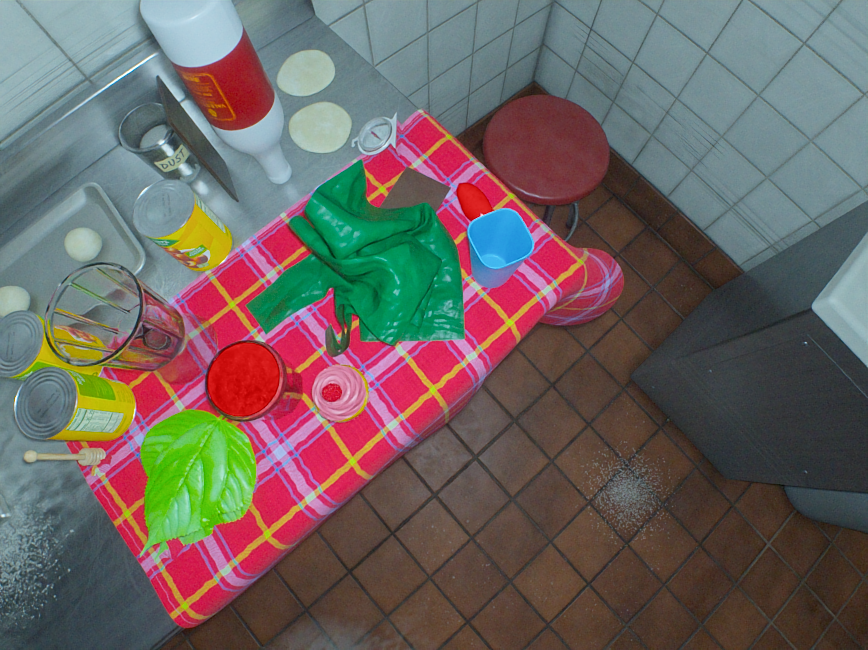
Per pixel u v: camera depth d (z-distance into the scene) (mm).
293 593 1205
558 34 1269
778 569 1233
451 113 1294
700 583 1224
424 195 605
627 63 1156
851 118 810
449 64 1104
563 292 586
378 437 526
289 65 667
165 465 480
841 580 1222
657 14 993
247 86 427
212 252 554
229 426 510
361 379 513
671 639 1184
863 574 1226
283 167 590
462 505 1276
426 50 1004
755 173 1074
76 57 524
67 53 513
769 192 1076
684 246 1447
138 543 490
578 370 1384
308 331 561
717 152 1123
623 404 1358
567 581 1225
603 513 1274
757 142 1014
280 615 1189
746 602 1209
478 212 571
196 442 491
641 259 1485
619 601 1211
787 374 794
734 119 1023
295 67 665
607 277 658
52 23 475
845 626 1186
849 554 1242
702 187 1239
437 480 1293
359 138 619
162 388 538
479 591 1216
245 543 492
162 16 340
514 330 565
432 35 977
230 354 454
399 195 604
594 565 1237
